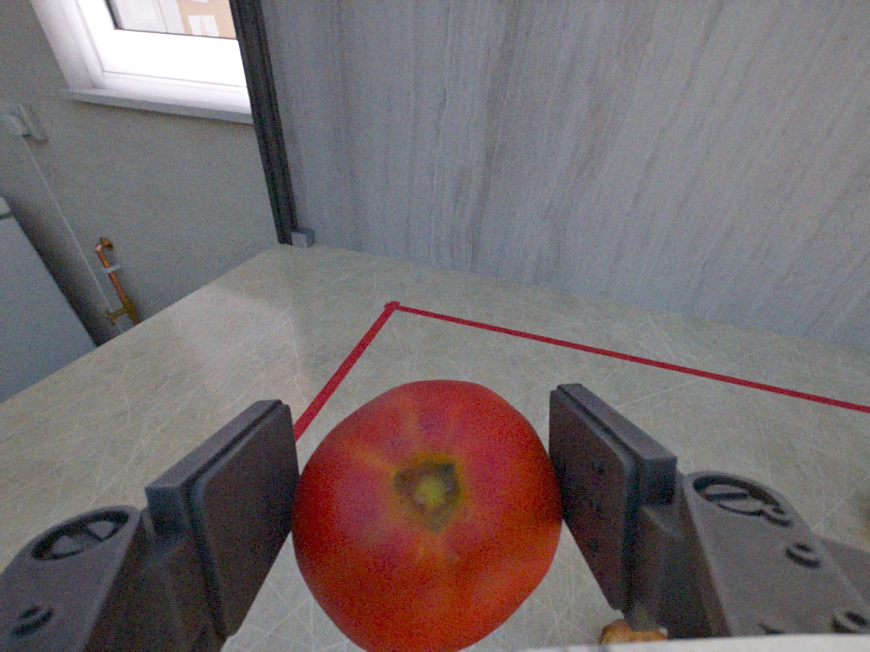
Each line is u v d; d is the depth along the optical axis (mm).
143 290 1371
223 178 998
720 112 587
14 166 1195
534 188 726
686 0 529
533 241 786
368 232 885
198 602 57
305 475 82
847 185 594
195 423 479
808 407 581
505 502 75
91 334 1656
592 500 68
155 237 1197
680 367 640
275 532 81
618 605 63
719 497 52
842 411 579
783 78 546
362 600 68
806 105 555
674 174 650
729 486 53
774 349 703
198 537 58
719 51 548
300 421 492
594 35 577
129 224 1197
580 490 77
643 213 698
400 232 861
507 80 640
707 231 685
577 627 331
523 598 79
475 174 742
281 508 85
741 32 531
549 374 602
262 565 74
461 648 76
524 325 711
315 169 832
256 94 744
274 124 784
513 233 789
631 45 571
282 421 88
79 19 924
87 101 947
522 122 669
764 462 491
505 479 76
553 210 740
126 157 1049
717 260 708
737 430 533
